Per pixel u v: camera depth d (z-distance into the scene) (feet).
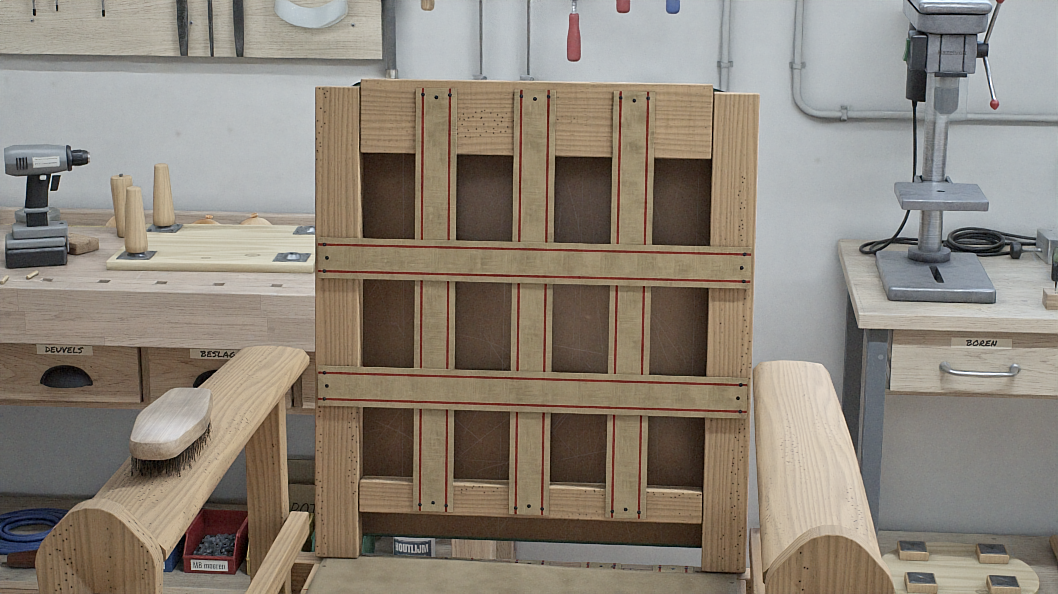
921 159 13.224
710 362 7.683
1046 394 11.681
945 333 11.638
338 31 13.253
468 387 7.769
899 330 11.659
